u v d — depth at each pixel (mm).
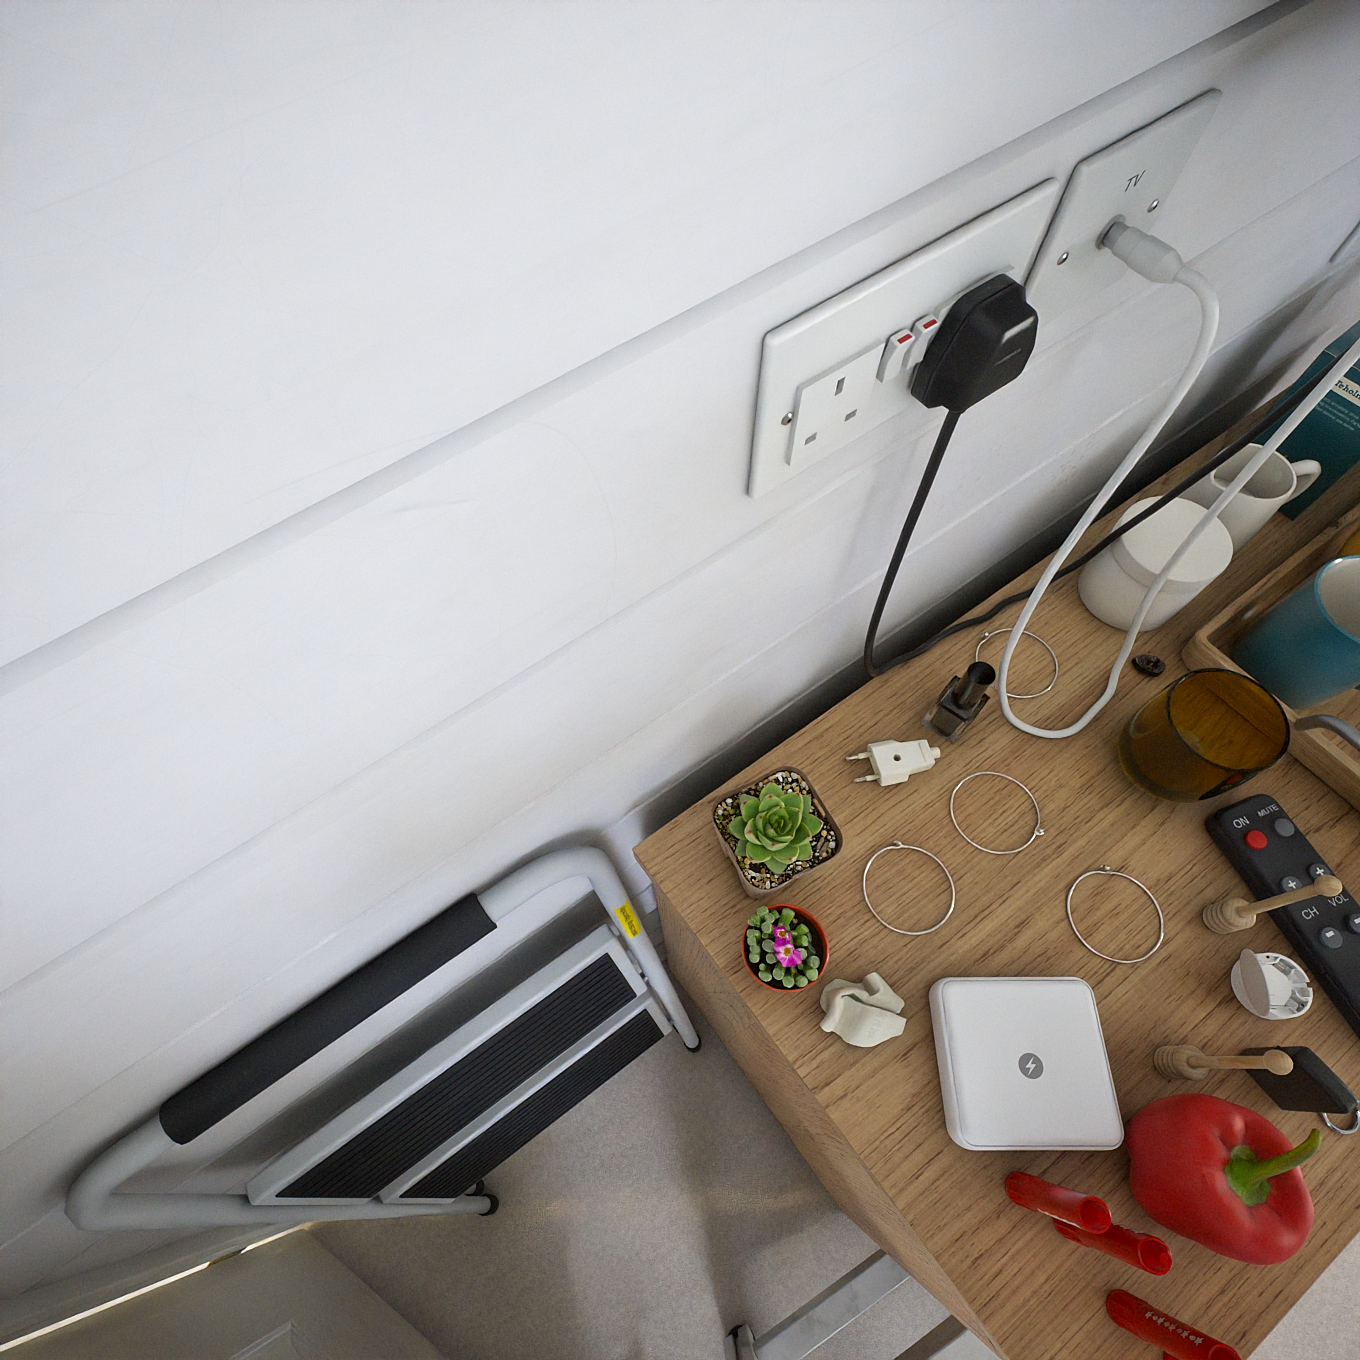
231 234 155
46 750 224
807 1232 1156
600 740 465
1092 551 619
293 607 239
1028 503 631
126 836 273
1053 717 611
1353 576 564
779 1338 993
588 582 328
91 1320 745
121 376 162
